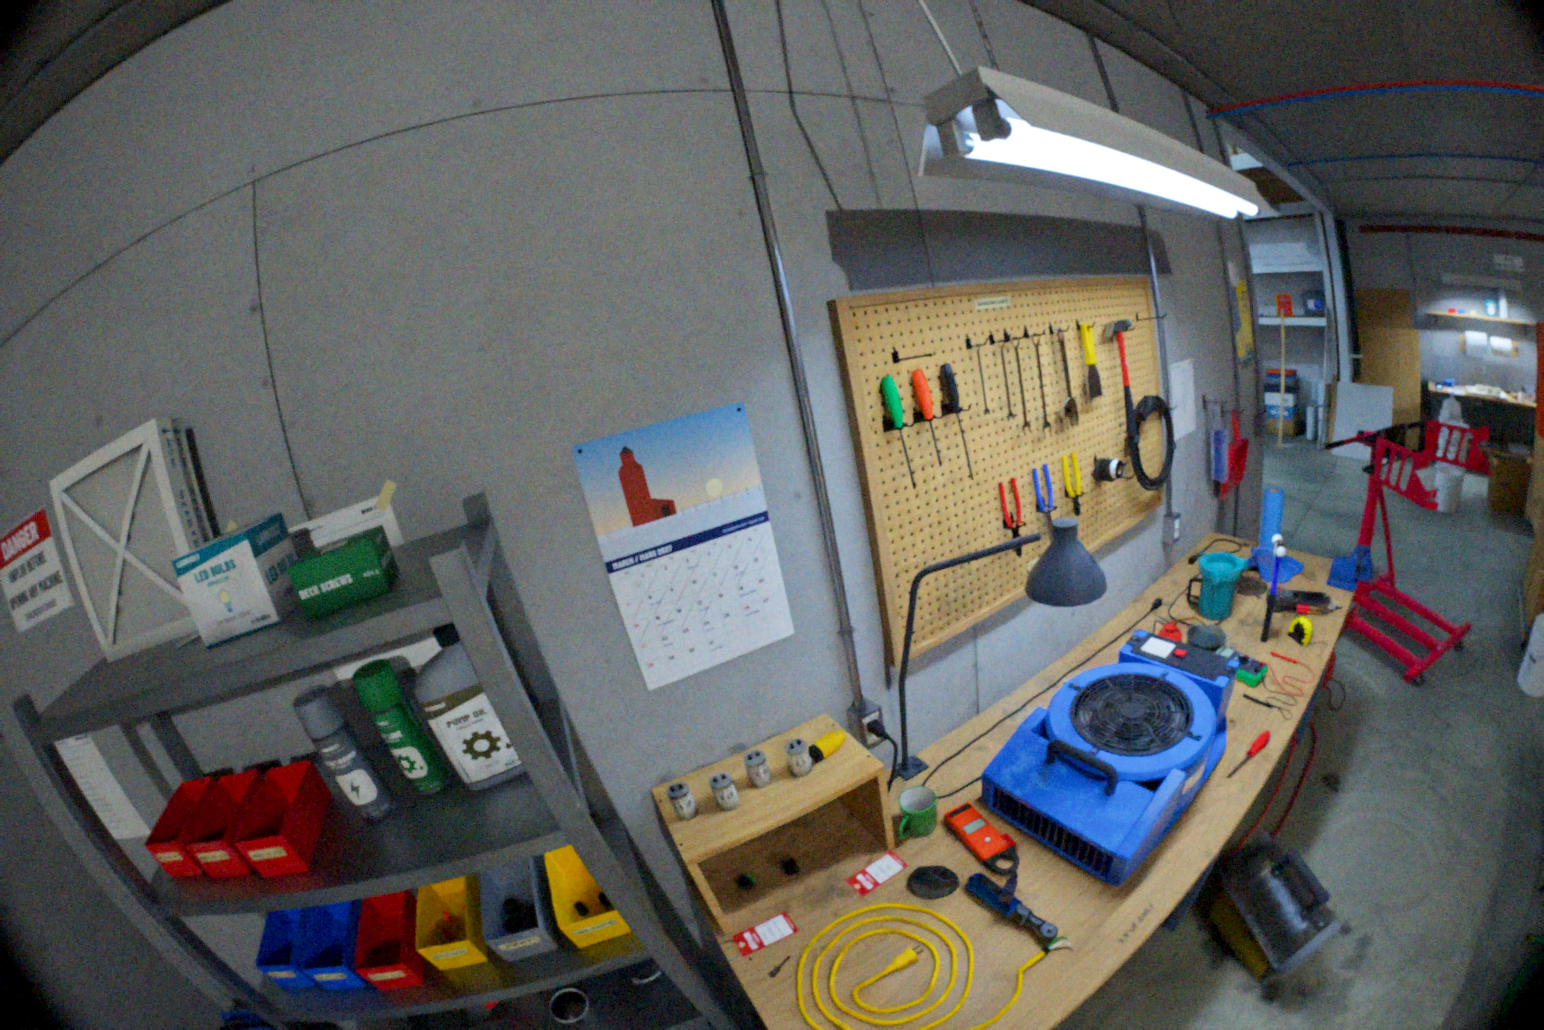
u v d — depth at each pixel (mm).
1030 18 1122
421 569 558
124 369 437
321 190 569
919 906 839
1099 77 1284
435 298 695
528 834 530
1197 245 1648
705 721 1005
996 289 1120
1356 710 1501
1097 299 1311
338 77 525
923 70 993
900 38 954
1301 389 5196
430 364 710
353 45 517
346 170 581
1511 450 2107
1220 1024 682
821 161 928
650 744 962
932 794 1038
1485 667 1066
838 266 979
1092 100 1271
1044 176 766
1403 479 3176
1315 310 4411
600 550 872
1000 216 1141
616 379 842
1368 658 1724
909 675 1218
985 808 1043
